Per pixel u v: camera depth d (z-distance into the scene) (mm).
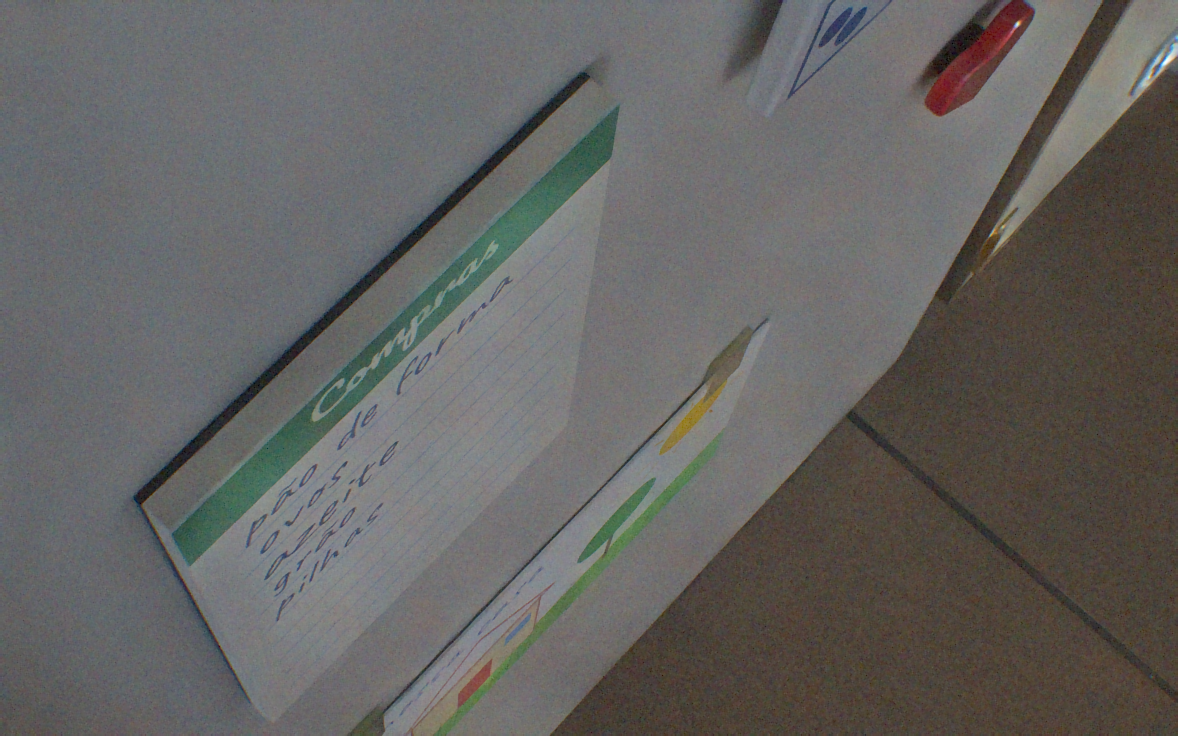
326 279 299
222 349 285
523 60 299
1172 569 1269
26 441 253
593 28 314
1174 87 1359
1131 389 1300
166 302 256
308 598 398
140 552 321
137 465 291
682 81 379
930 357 1303
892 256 840
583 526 670
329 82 248
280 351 305
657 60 355
